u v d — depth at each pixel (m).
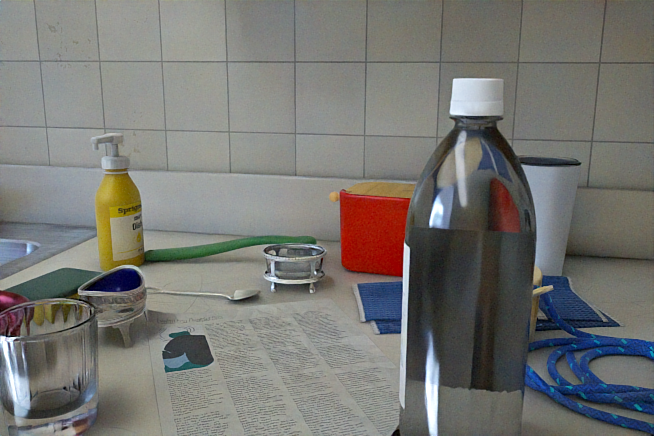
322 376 0.552
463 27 0.889
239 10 0.947
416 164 0.945
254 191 0.994
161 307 0.711
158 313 0.668
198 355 0.589
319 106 0.955
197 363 0.573
